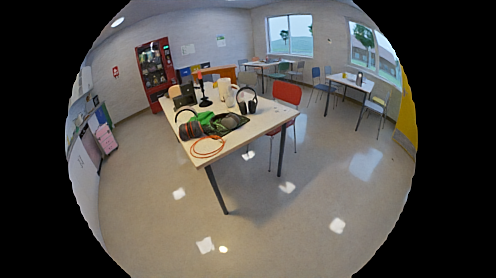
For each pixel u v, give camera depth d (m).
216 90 1.594
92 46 1.008
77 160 0.854
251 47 4.736
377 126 1.946
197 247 0.901
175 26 2.932
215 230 1.031
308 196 1.196
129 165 1.752
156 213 1.150
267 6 3.274
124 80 2.799
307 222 0.992
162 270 0.664
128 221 1.018
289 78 4.257
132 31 2.201
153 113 3.131
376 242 0.513
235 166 1.620
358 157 1.460
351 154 1.526
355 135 1.823
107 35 1.472
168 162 1.762
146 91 2.789
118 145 2.150
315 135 1.935
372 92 2.256
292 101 1.368
